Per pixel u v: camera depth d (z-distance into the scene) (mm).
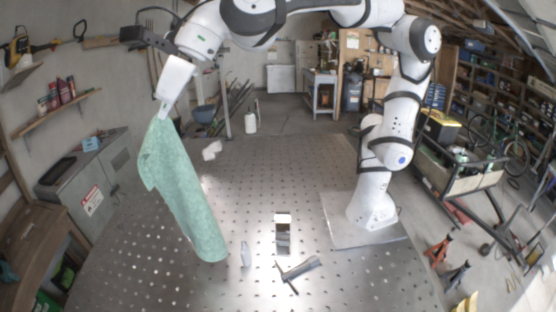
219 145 1317
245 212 800
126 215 751
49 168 813
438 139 1727
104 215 1042
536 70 1279
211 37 318
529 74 1447
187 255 611
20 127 511
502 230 837
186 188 424
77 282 404
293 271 544
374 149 539
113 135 1235
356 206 691
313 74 3440
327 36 3214
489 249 939
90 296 381
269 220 761
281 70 5486
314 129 3453
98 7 1020
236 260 606
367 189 630
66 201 709
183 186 422
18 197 483
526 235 890
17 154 499
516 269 677
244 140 1370
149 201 851
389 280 495
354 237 654
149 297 451
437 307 361
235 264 592
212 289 509
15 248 282
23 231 386
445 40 4546
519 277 582
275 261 586
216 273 560
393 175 1912
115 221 711
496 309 524
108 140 1159
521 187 1575
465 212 1154
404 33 343
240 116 4146
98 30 1143
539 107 1380
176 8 2708
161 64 2489
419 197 1851
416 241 1384
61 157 945
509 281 638
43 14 428
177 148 400
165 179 448
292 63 5987
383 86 4028
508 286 605
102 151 1080
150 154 340
